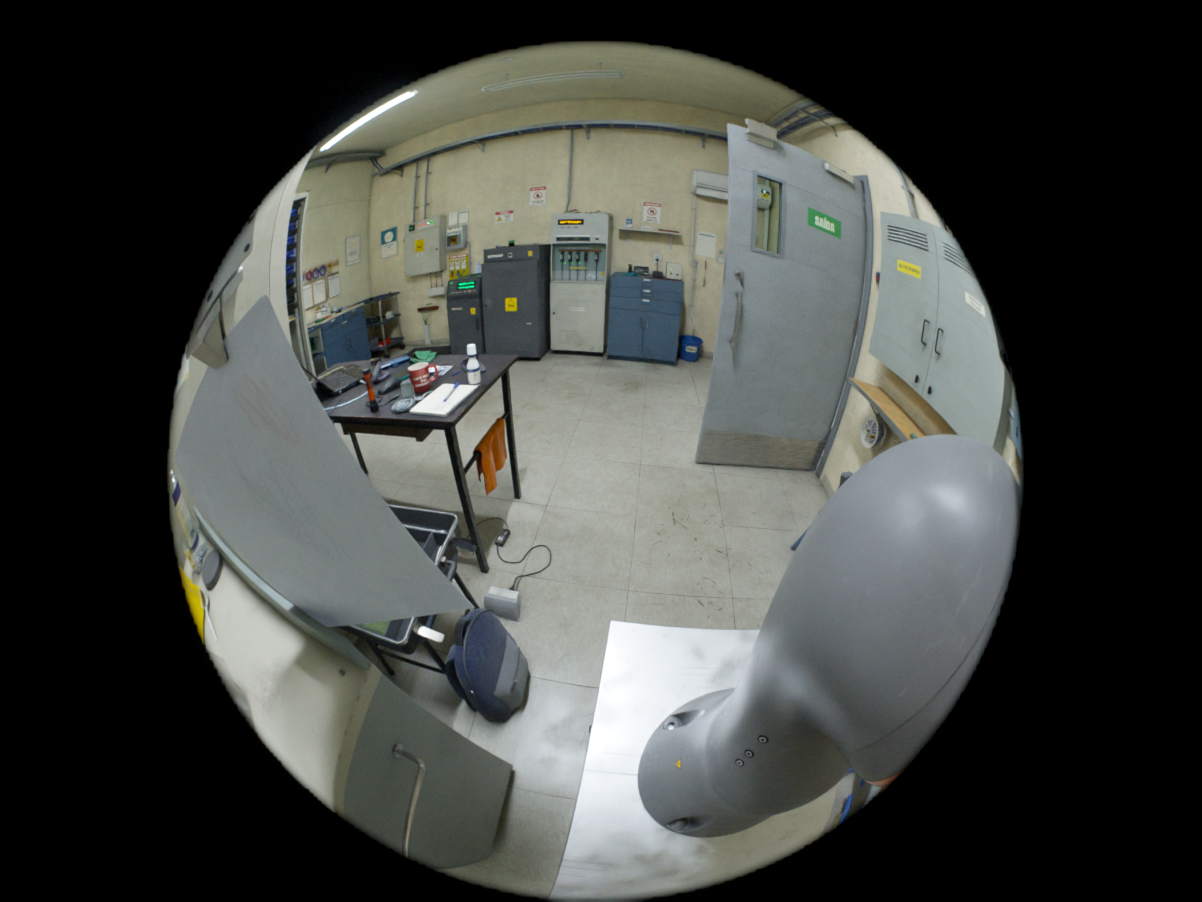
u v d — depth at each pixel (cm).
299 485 17.3
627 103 209.9
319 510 18.9
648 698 39.5
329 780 12.2
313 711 19.0
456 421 101.4
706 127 217.4
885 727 5.7
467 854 31.6
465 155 265.1
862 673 7.9
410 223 311.4
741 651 44.5
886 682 6.6
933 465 8.3
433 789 31.9
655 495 192.7
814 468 213.7
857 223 112.8
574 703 102.8
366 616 26.9
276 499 17.3
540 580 146.1
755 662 17.0
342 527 20.1
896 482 9.5
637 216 307.3
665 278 319.3
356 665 25.6
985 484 5.5
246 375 11.6
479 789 49.9
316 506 18.6
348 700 22.0
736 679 40.8
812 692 10.6
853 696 7.9
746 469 214.6
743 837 18.8
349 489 18.4
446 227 329.0
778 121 119.4
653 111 214.2
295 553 20.4
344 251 296.9
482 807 49.3
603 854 19.6
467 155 265.3
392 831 15.3
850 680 8.3
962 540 5.7
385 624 72.5
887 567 8.4
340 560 21.9
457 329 341.4
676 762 25.1
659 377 329.2
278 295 54.3
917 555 7.3
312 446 16.0
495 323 330.6
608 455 221.8
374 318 360.8
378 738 24.0
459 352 357.2
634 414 266.1
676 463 217.2
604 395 291.3
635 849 20.2
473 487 193.2
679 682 41.3
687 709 34.2
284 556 20.3
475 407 271.2
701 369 356.0
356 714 21.5
